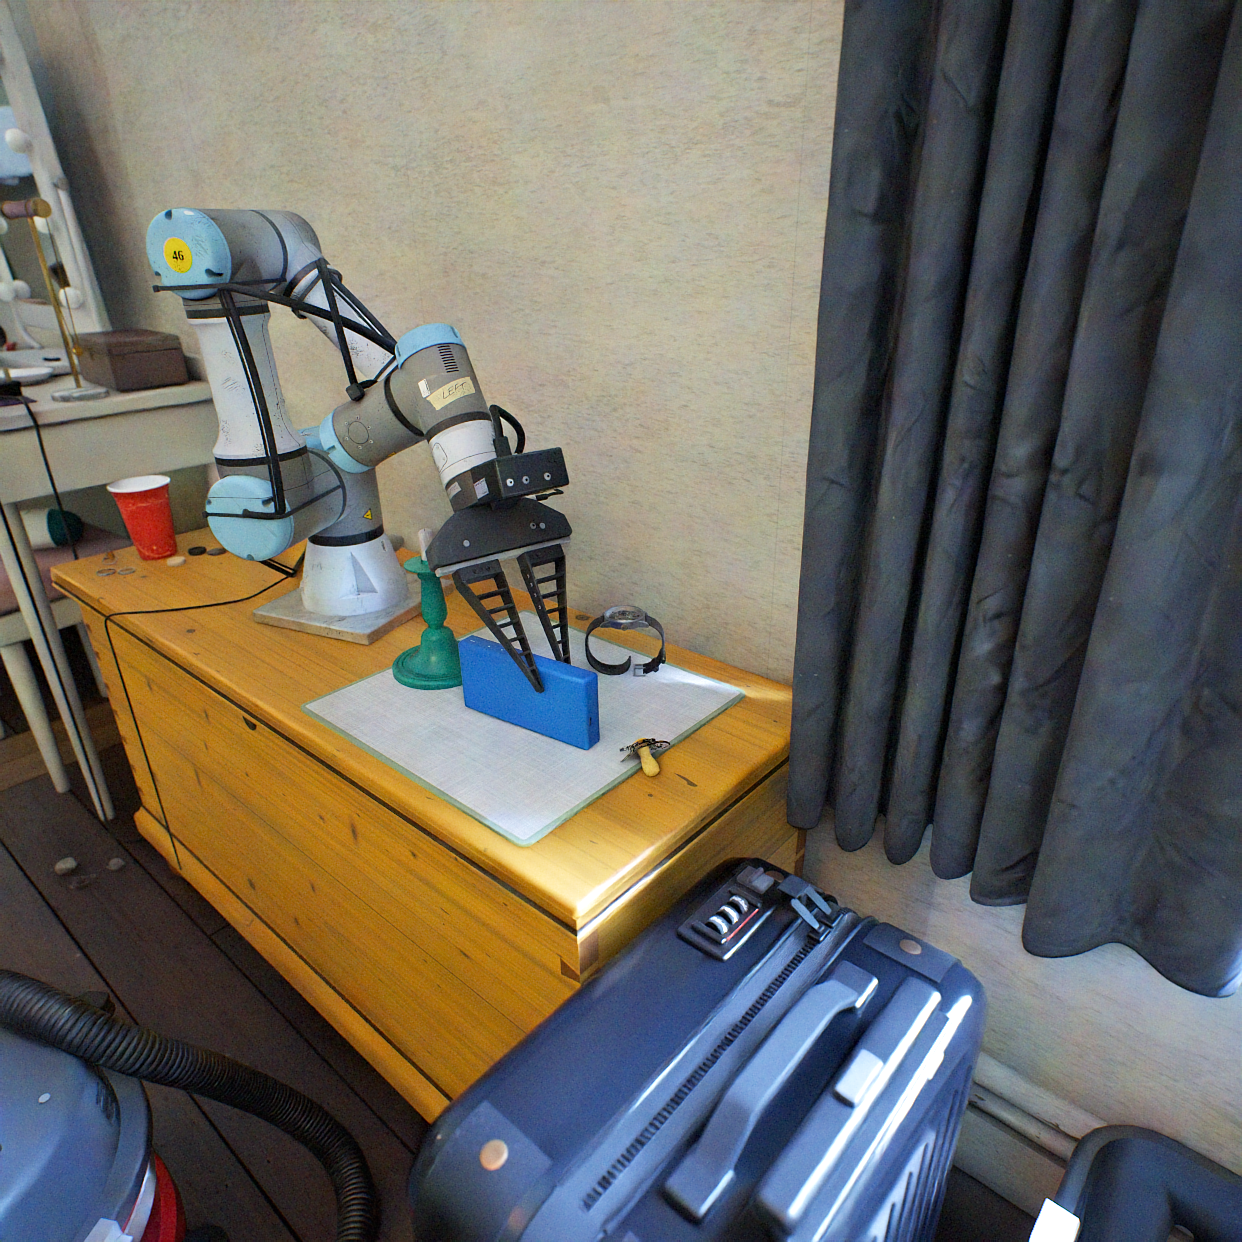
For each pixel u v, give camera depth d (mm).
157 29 1316
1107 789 591
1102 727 569
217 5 1195
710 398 871
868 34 538
